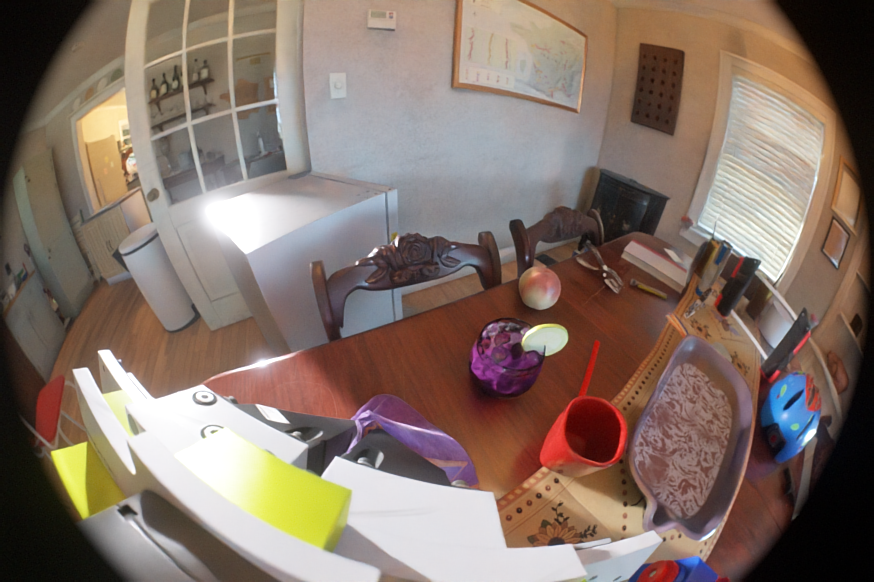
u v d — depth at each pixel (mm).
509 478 227
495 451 257
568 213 647
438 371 353
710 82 726
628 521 149
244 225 517
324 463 66
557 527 169
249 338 1236
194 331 1202
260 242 450
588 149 1758
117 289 1370
